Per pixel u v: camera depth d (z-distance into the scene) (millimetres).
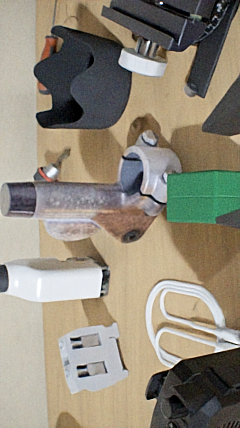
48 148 654
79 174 576
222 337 368
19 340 673
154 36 345
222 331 358
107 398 520
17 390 664
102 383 464
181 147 415
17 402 662
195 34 334
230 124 113
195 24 329
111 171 514
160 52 440
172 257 425
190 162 405
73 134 590
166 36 333
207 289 386
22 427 662
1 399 651
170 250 428
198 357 247
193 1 326
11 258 678
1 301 665
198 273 396
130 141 483
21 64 709
